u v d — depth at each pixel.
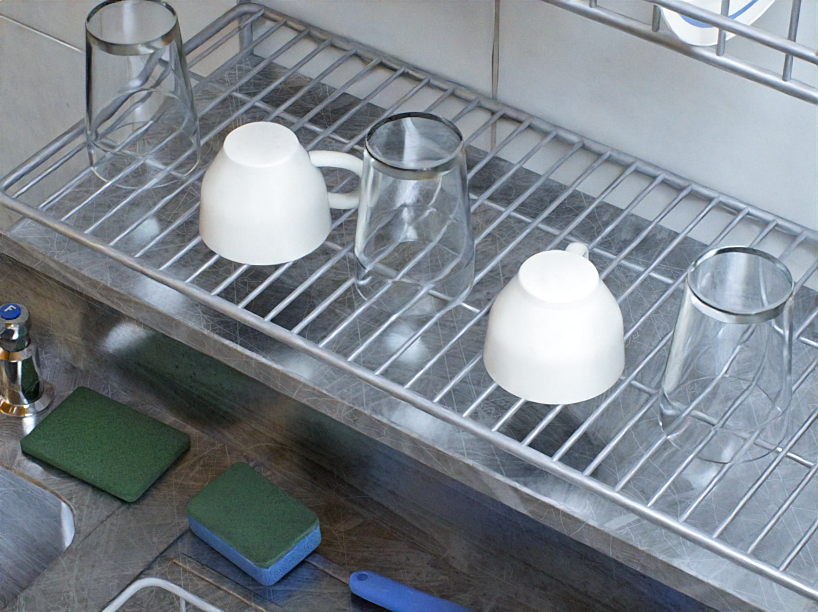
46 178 1.874
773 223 1.400
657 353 1.376
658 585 1.675
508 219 1.472
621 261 1.381
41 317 1.976
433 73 1.528
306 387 1.339
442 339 1.386
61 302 1.943
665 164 1.449
